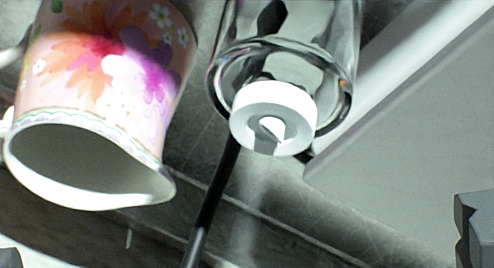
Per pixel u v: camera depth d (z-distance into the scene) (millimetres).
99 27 536
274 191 672
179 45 561
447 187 521
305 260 697
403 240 688
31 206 631
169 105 551
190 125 637
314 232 698
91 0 546
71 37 534
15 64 622
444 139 495
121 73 527
